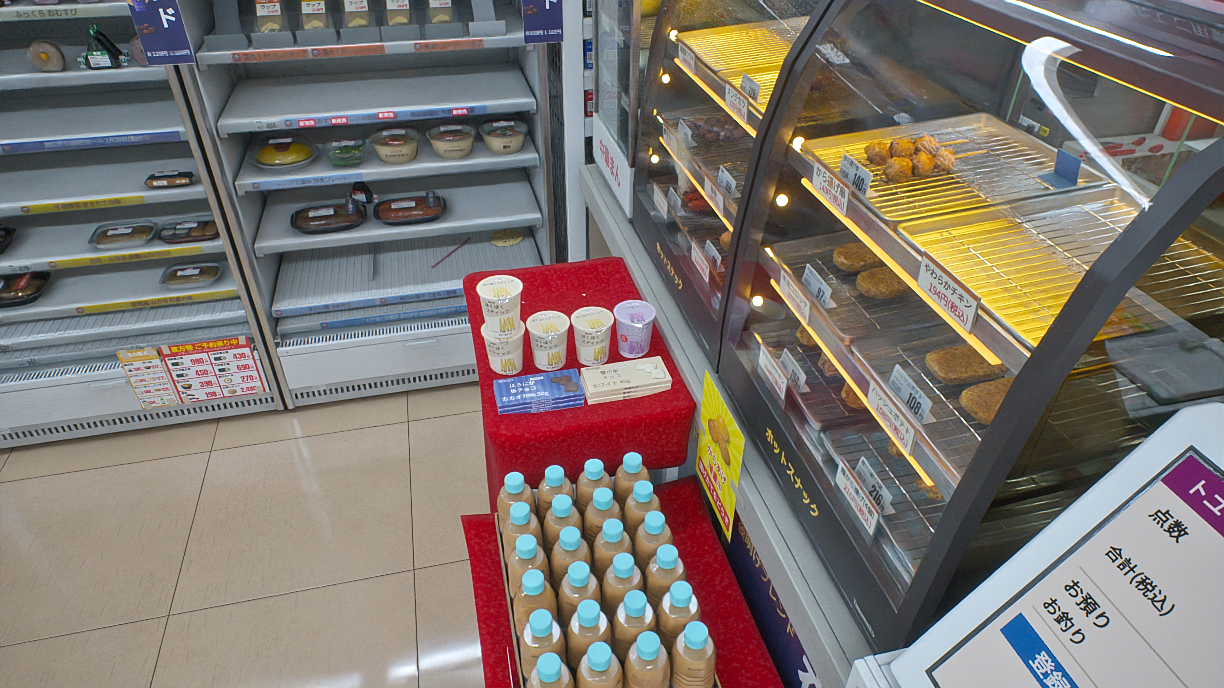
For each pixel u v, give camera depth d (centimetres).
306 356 241.8
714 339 138.5
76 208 208.0
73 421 237.1
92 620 190.6
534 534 121.3
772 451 118.7
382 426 248.8
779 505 117.3
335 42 204.0
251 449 239.8
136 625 189.6
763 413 120.2
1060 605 65.0
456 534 213.2
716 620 126.6
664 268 164.4
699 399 137.5
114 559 205.6
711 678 106.3
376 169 223.0
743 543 132.4
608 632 107.7
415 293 245.1
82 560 205.2
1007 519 96.3
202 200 246.4
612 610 115.0
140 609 193.2
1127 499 63.6
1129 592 61.2
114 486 226.8
